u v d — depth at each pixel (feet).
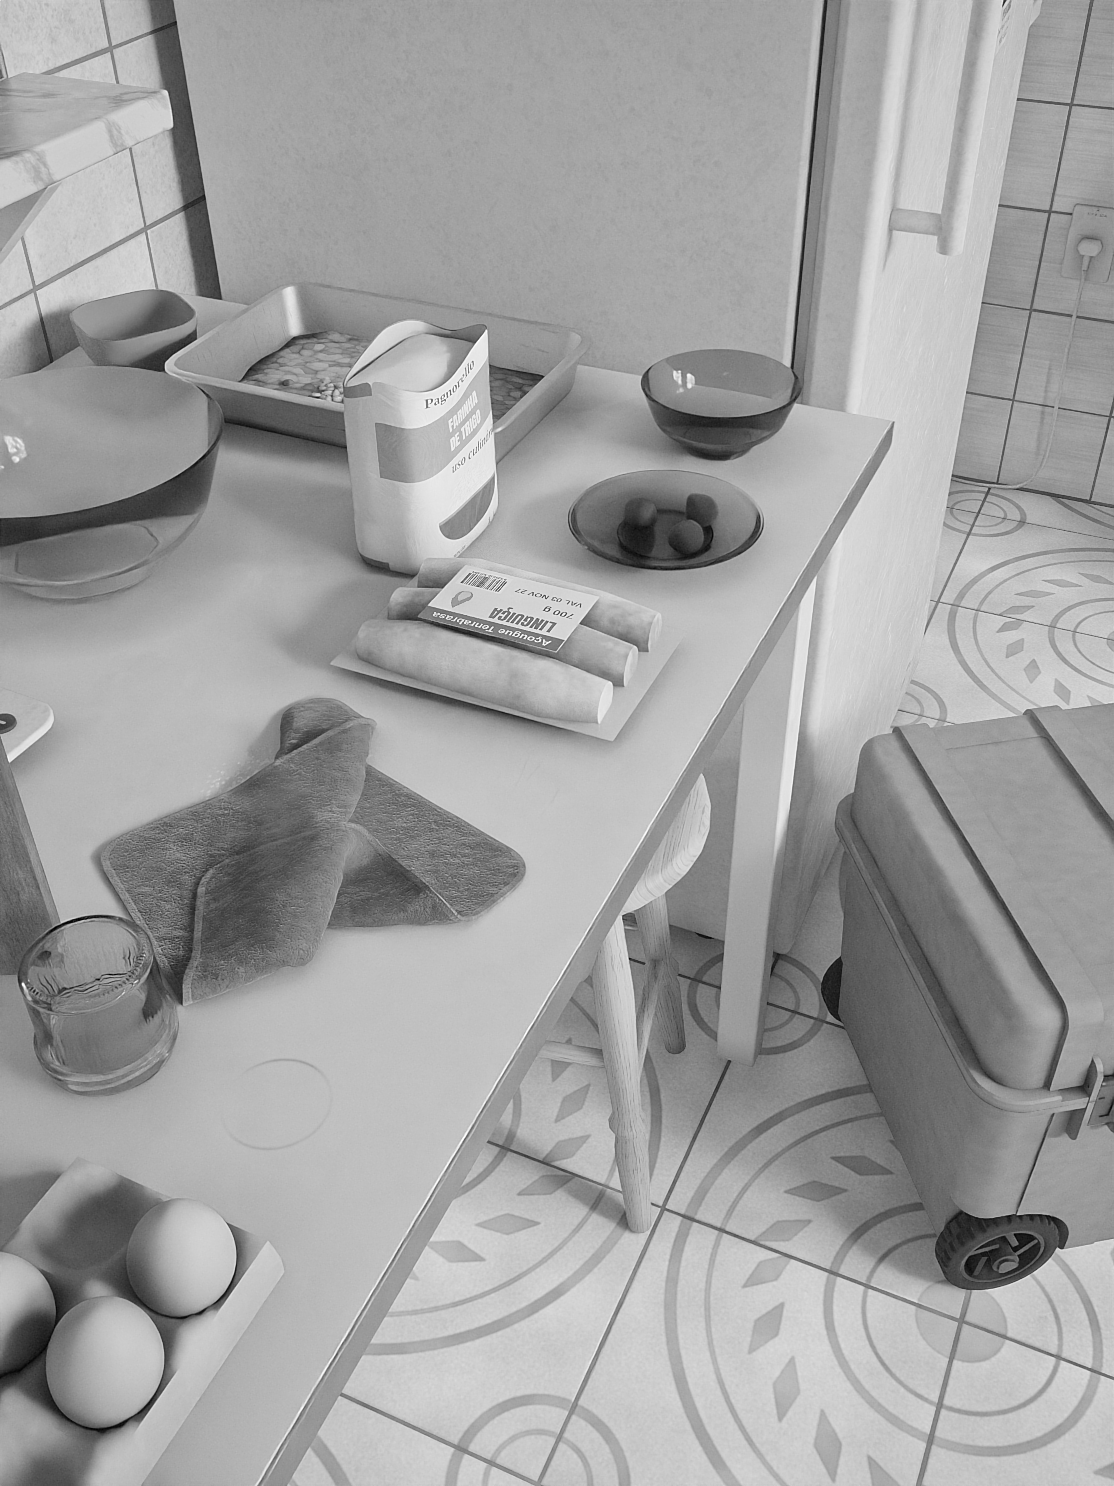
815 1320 4.607
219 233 4.734
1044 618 7.594
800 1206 4.924
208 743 2.912
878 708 6.143
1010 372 8.237
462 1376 4.484
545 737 2.910
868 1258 4.770
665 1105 5.252
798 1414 4.375
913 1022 4.553
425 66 4.106
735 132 3.852
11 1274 1.819
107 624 3.243
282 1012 2.370
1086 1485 4.203
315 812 2.687
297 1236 2.053
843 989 5.270
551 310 4.391
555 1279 4.731
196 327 4.218
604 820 2.717
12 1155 2.165
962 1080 4.065
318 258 4.630
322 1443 4.330
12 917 2.356
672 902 5.689
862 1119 5.192
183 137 4.704
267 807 2.727
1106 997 3.840
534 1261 4.782
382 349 3.302
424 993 2.397
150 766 2.859
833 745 5.304
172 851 2.659
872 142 3.723
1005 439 8.483
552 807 2.747
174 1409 1.835
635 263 4.188
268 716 2.976
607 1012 4.330
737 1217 4.895
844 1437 4.320
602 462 3.785
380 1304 2.010
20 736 2.843
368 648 3.015
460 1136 2.179
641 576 3.361
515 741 2.901
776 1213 4.904
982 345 8.215
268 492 3.690
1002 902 4.104
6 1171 2.144
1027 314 8.012
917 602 6.431
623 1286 4.708
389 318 4.290
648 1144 5.125
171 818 2.727
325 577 3.379
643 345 4.331
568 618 2.983
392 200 4.398
